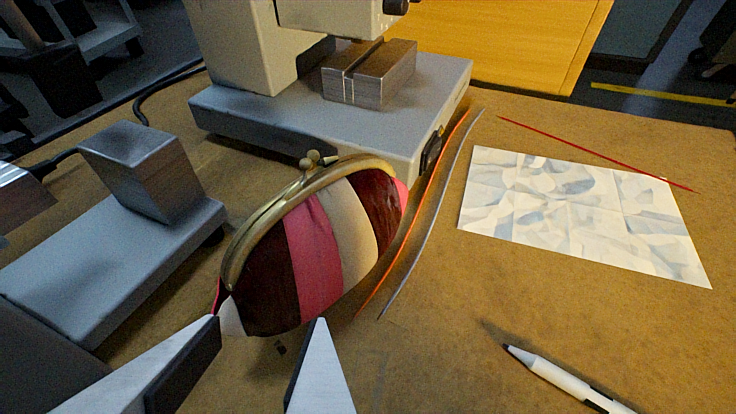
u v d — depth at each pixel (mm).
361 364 219
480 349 224
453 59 421
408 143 301
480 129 399
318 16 306
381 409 201
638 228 289
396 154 291
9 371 142
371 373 215
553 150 368
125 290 228
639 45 2017
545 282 257
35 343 147
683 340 225
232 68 362
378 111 340
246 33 323
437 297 251
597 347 223
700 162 347
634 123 399
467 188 329
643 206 306
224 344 231
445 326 235
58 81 218
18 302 226
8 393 144
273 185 342
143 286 236
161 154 240
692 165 344
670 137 378
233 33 330
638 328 231
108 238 261
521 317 238
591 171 341
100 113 1233
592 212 303
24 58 200
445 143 378
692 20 2728
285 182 344
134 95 1321
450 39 533
